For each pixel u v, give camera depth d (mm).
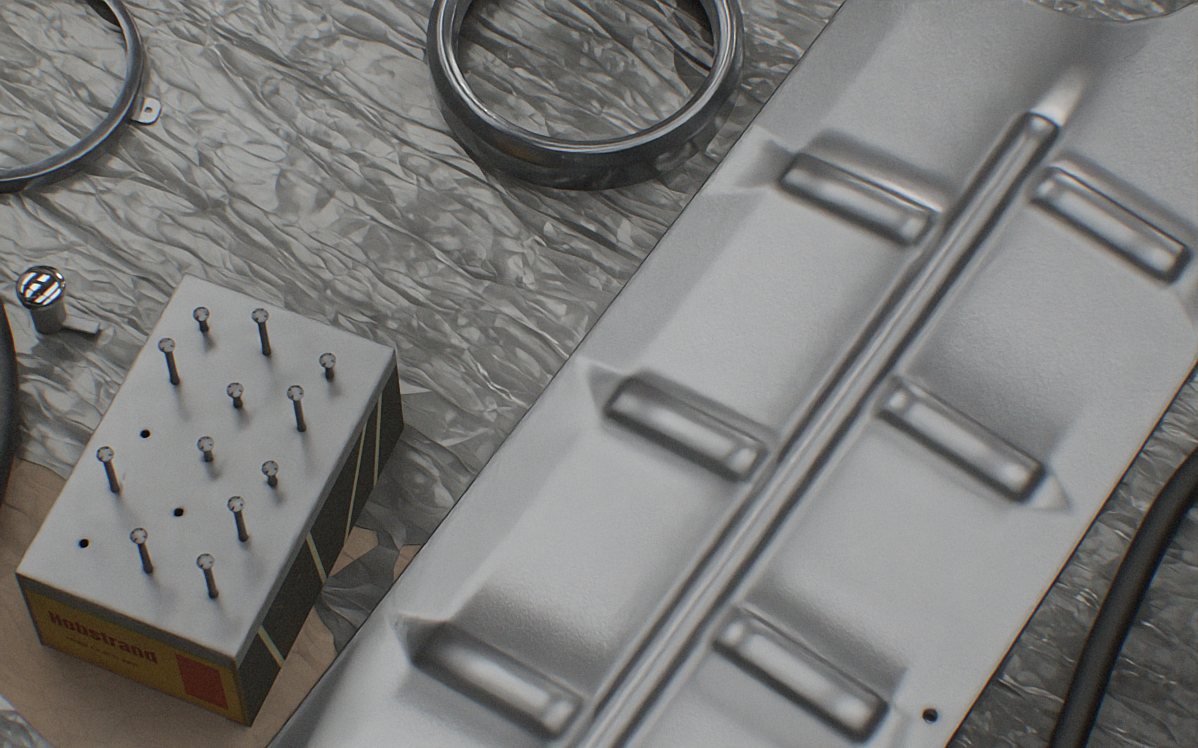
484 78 1651
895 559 1488
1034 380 1539
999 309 1556
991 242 1574
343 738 1448
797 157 1610
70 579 1410
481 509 1511
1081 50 1635
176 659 1421
